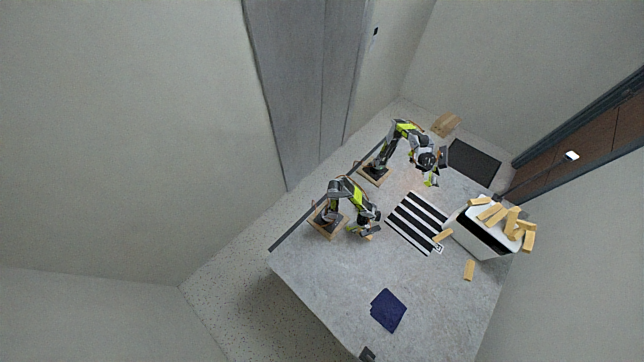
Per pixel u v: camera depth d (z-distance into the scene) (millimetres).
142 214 1046
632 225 850
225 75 939
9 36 490
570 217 1158
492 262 1182
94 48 600
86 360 724
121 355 843
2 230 686
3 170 608
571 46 1763
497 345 1004
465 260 1182
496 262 1183
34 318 695
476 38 2131
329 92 1644
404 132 945
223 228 1690
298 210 2074
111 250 1036
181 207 1214
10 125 569
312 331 1563
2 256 726
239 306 1629
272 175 1771
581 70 1810
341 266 1139
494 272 1154
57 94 599
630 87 1556
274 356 1479
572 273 929
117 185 873
